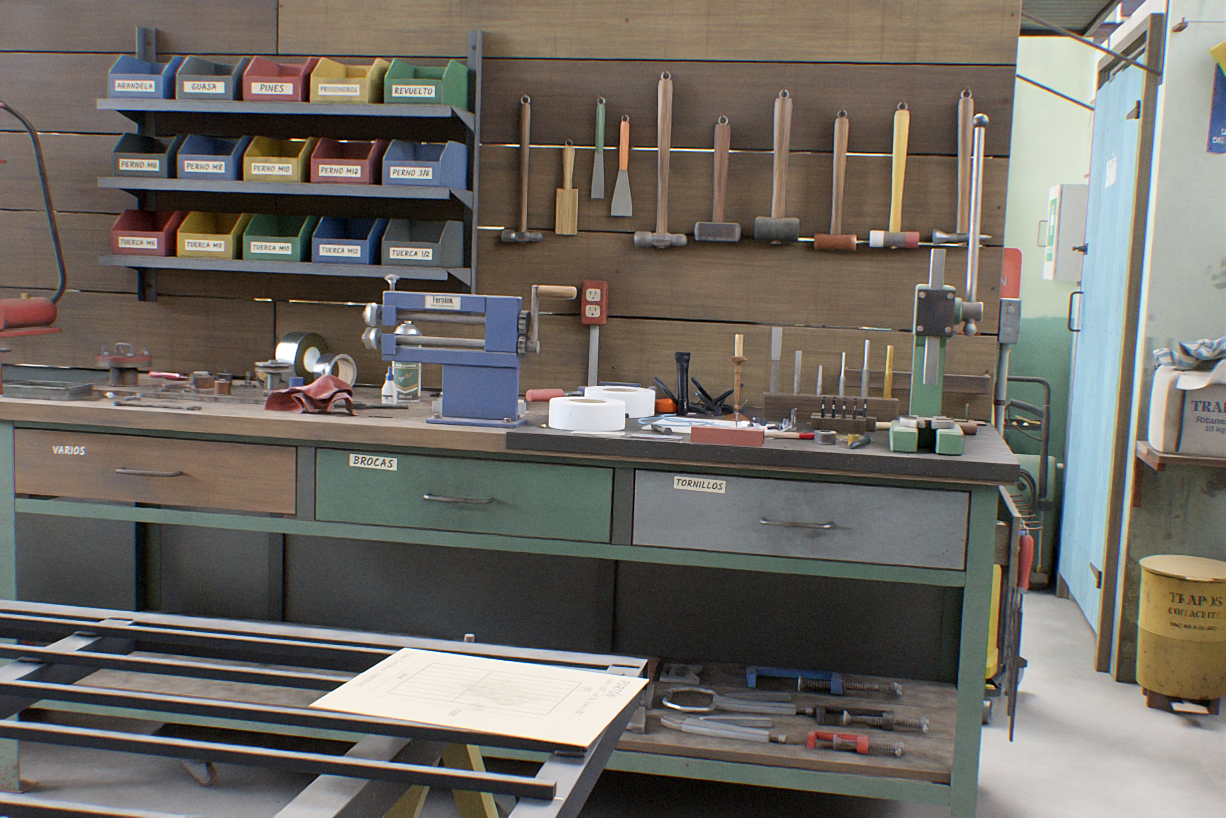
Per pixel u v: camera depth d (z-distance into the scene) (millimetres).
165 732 3144
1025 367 5605
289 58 3433
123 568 3707
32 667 1449
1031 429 5502
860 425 2896
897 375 3171
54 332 3450
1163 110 4005
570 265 3360
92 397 3050
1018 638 2708
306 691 3024
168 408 2909
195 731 3158
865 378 3060
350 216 3449
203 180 3270
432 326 3442
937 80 3155
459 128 3373
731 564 2711
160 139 3498
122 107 3287
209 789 3126
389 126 3405
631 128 3295
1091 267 4903
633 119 3292
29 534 3748
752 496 2685
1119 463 4227
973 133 3153
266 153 3363
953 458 2597
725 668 3312
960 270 3192
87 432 2949
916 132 3176
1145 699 4051
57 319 3629
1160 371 3933
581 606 3482
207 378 3171
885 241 3179
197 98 3261
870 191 3209
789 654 3397
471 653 1565
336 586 3599
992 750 3575
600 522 2747
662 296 3327
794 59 3208
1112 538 4256
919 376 2775
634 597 3454
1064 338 5565
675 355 3093
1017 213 5544
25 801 1079
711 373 3326
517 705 1346
